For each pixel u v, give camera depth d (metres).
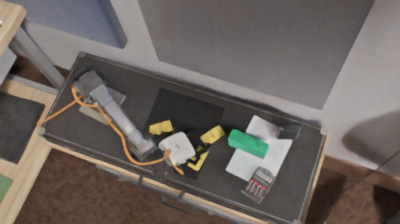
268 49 1.223
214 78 1.672
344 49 1.091
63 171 2.245
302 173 1.562
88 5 1.388
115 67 1.785
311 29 1.063
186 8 1.187
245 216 1.643
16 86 2.243
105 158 1.651
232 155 1.609
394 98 1.317
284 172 1.569
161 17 1.283
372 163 1.869
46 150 2.101
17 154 2.069
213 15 1.168
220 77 1.516
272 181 1.531
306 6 0.990
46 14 1.574
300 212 1.514
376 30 1.060
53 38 1.919
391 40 1.073
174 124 1.672
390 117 1.435
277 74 1.339
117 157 1.645
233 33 1.214
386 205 2.046
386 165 1.831
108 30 1.506
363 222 2.028
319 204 2.074
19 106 2.178
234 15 1.131
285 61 1.249
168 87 1.732
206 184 1.578
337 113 1.554
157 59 1.708
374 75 1.243
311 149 1.591
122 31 1.564
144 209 2.138
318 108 1.454
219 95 1.700
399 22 1.004
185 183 1.586
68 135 1.695
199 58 1.439
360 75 1.270
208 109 1.682
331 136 1.765
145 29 1.511
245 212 1.586
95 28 1.528
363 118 1.514
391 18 1.002
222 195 1.559
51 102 2.192
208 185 1.576
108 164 1.764
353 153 1.845
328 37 1.068
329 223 2.039
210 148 1.626
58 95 1.762
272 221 1.536
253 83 1.460
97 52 1.877
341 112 1.535
